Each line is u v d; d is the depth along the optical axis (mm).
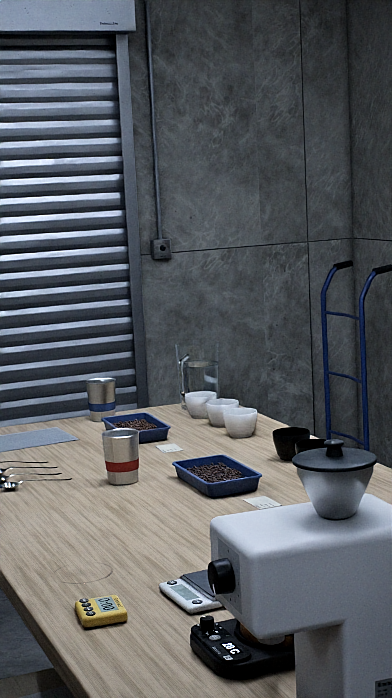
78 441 2814
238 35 5171
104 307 5039
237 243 5300
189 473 2332
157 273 5166
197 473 2401
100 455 2662
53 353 4966
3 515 2225
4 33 4653
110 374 5084
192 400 2979
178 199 5160
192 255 5221
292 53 5285
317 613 1176
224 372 5359
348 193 5492
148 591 1781
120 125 4980
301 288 5459
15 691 2934
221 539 1229
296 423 5543
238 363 5381
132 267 5025
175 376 5265
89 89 4916
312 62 5330
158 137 5086
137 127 5042
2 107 4776
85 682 1473
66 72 4868
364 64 5263
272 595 1156
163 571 1866
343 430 5651
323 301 5246
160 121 5080
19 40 4776
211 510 2187
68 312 4978
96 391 2999
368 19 5191
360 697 1207
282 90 5289
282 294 5424
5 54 4760
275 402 5484
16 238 4861
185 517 2151
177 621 1656
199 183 5189
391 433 5386
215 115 5177
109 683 1467
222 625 1576
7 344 4886
